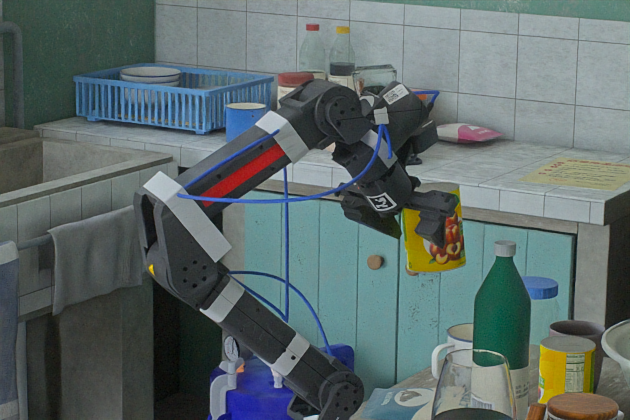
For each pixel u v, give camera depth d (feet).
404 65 14.147
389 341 12.820
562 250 12.000
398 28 14.112
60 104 14.357
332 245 12.911
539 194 11.958
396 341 12.807
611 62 13.269
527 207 12.012
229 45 14.944
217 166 6.510
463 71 13.896
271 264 13.210
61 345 13.210
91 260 11.879
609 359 8.994
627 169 12.755
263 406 11.910
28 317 11.755
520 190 12.023
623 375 8.743
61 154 13.359
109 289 12.069
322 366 6.981
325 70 14.521
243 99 14.077
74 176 12.171
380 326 12.835
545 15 13.471
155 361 15.523
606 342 8.013
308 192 13.008
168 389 15.754
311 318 13.121
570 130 13.536
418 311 12.652
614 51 13.241
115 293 12.860
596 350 8.283
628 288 12.332
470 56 13.842
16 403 11.353
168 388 15.752
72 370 13.201
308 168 12.829
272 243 13.171
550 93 13.562
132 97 14.446
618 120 13.327
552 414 7.041
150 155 12.945
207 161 6.682
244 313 6.768
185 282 6.571
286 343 6.879
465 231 12.343
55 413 13.365
